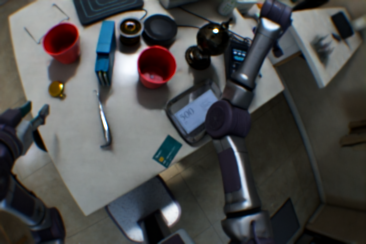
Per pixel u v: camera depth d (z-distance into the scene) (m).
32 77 0.427
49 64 0.447
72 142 0.452
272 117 1.796
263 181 1.682
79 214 1.179
